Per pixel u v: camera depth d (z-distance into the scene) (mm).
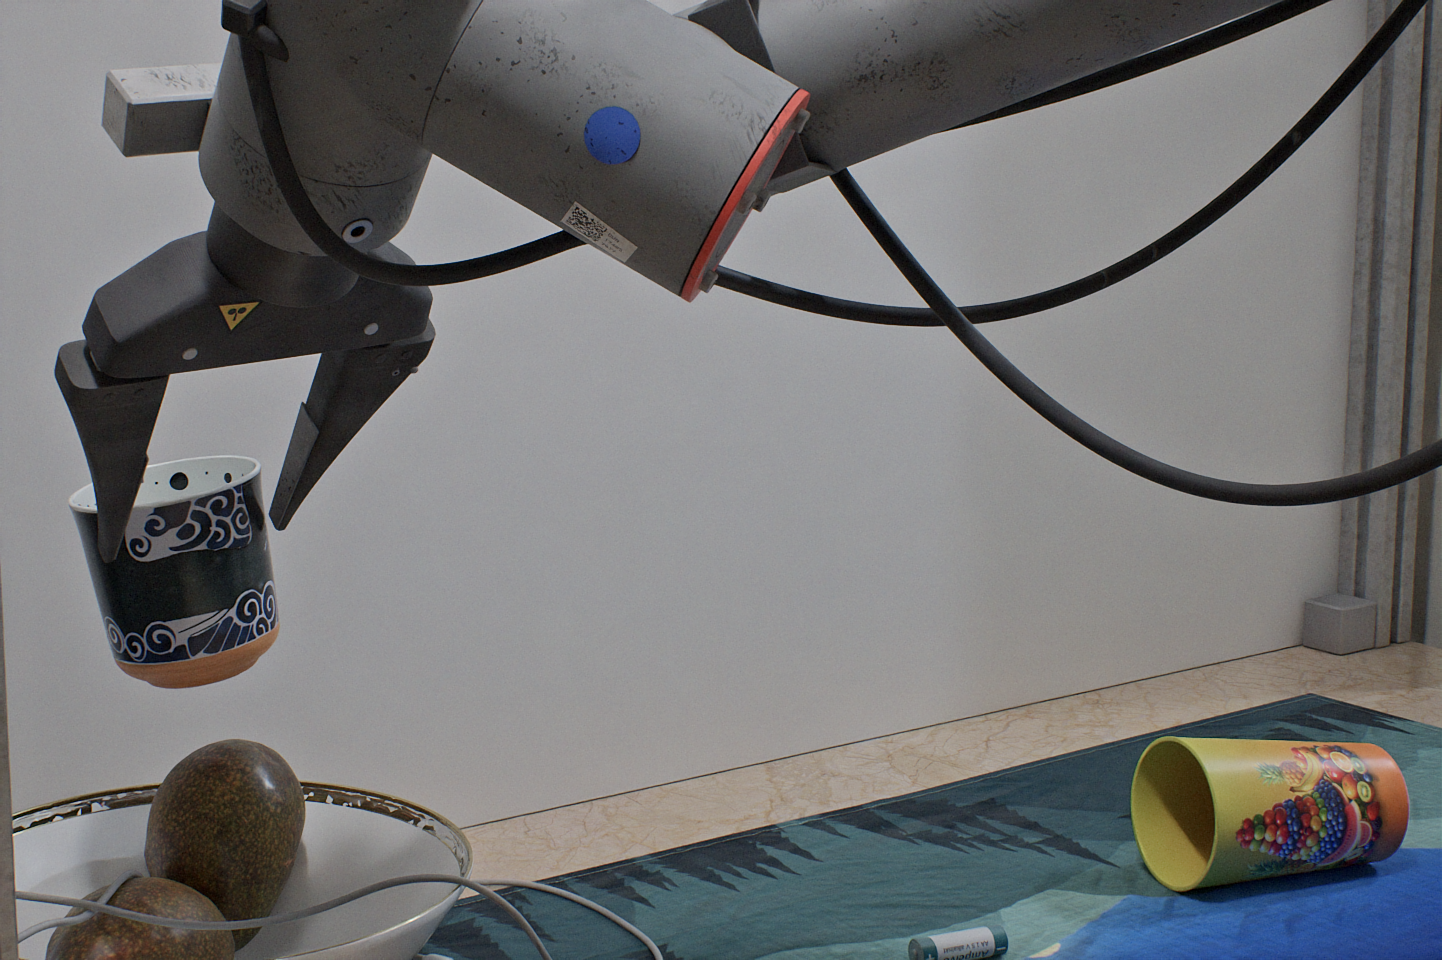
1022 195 1483
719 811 1330
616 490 1329
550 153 723
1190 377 1599
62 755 1154
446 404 1255
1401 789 1213
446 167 1235
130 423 870
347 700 1245
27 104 1099
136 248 1140
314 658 1230
